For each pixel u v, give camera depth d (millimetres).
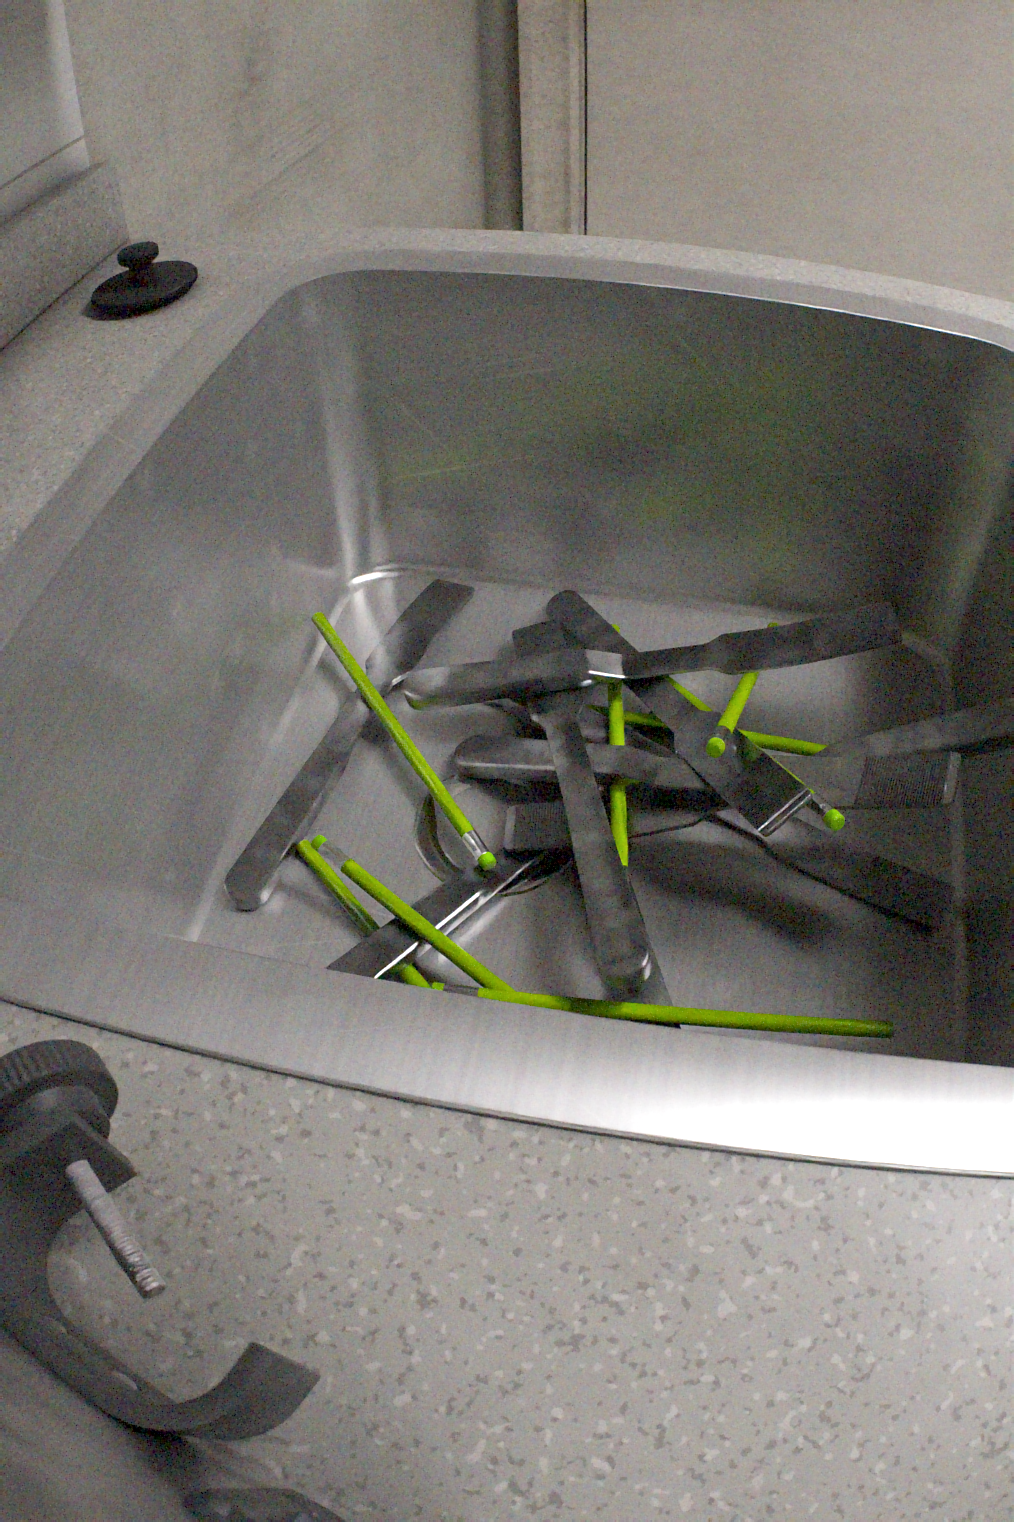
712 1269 202
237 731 516
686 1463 175
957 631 562
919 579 566
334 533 600
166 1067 233
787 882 495
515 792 532
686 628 603
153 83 558
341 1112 226
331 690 579
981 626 525
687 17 1153
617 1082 227
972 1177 210
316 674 587
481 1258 205
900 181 1289
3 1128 173
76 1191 172
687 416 524
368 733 559
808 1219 207
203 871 497
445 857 508
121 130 546
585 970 469
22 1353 135
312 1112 226
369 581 633
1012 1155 210
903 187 1295
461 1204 213
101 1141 178
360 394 548
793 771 454
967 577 540
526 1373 189
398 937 462
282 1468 175
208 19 588
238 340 445
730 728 454
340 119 875
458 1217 211
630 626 604
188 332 459
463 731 558
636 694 525
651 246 507
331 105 845
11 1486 76
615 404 528
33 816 352
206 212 690
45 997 242
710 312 475
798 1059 229
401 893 497
